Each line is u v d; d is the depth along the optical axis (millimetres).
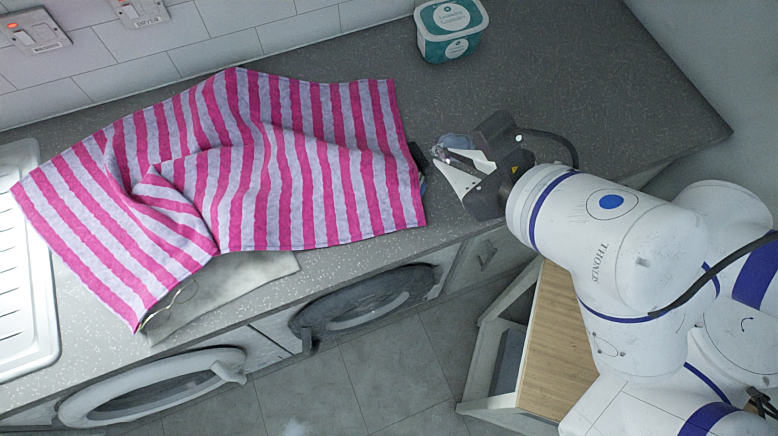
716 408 547
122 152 959
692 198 529
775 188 986
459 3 1058
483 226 926
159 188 918
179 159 947
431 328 1741
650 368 478
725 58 990
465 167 982
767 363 611
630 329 444
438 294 1741
